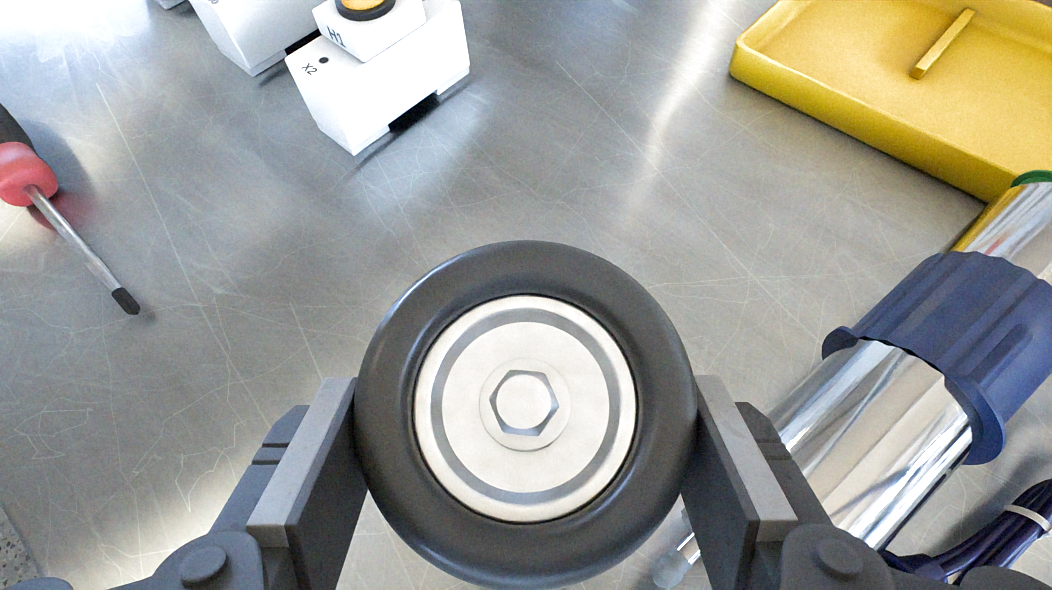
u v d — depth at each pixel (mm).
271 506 79
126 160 319
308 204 297
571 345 107
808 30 345
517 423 98
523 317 108
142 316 267
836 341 213
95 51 368
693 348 247
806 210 282
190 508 223
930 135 274
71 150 324
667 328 100
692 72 335
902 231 273
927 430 174
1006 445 222
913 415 175
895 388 180
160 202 302
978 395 174
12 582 1003
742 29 353
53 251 289
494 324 108
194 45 367
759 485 83
